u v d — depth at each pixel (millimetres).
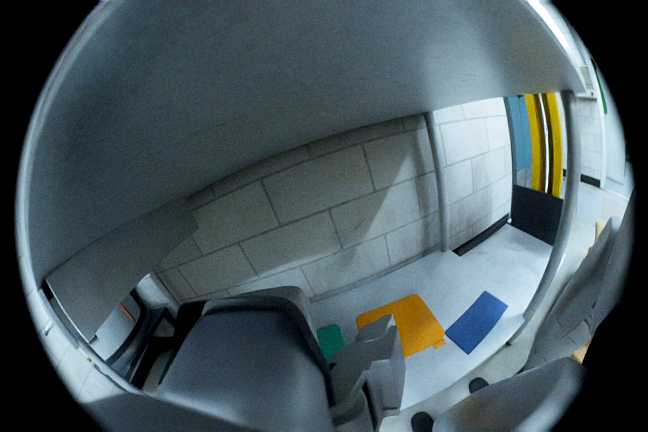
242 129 142
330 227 717
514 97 730
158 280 610
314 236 720
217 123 99
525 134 850
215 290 741
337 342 411
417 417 296
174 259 660
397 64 89
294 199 661
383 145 641
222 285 736
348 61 76
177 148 100
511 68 71
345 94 144
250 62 51
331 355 378
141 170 89
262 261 723
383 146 642
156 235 331
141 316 558
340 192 677
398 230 770
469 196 781
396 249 802
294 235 706
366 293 738
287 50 52
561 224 172
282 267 746
